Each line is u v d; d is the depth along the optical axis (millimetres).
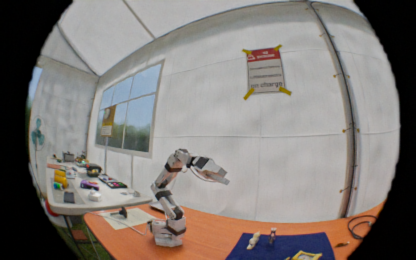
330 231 354
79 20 986
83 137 1794
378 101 416
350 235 237
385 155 349
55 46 1004
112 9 986
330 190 519
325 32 608
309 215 540
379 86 407
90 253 560
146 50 1380
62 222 402
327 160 559
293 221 571
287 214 595
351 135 505
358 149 477
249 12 890
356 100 509
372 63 431
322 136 590
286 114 690
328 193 521
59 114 1370
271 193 656
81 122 1765
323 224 438
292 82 696
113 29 1247
